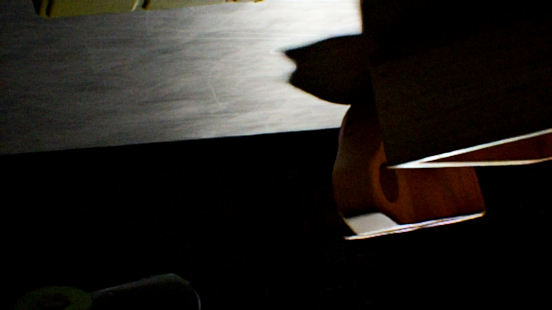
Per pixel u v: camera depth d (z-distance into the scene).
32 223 6.525
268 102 0.523
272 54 0.412
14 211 6.790
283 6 0.342
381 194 0.494
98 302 0.198
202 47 0.379
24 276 6.736
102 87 0.418
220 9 0.332
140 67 0.394
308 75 0.470
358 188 0.491
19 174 6.706
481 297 8.515
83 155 6.481
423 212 0.523
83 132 0.515
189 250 7.067
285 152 8.212
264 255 8.077
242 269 7.253
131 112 0.484
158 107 0.483
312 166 9.698
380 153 0.502
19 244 6.764
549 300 9.684
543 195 8.999
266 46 0.396
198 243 7.114
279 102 0.529
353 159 0.503
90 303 0.196
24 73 0.371
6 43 0.328
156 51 0.373
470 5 0.388
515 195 4.814
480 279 8.506
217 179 7.290
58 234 6.582
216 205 7.247
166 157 7.169
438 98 0.404
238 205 8.033
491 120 0.391
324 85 0.503
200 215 7.163
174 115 0.512
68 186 6.678
